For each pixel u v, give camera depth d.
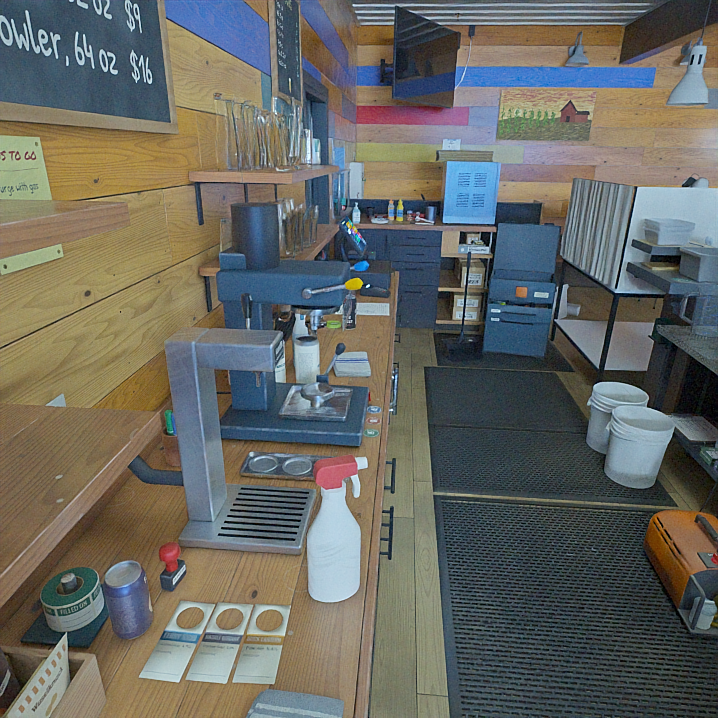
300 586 0.985
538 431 3.385
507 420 3.509
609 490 2.791
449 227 4.866
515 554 2.333
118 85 1.164
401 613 2.037
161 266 1.460
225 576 1.005
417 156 6.708
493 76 6.298
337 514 0.894
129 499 1.220
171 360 0.976
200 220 1.703
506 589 2.146
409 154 6.707
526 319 4.313
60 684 0.671
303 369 1.735
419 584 2.176
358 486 0.895
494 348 4.647
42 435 0.698
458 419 3.512
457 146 4.825
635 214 3.360
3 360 0.891
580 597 2.111
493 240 5.772
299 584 0.989
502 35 6.132
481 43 6.180
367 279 3.081
